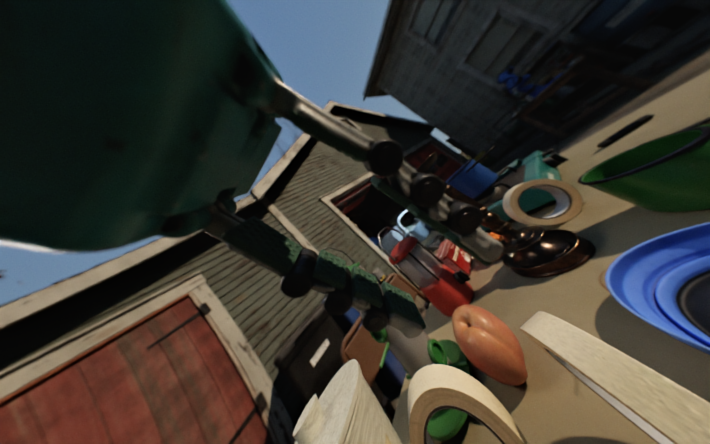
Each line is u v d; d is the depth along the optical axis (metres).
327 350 1.428
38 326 1.594
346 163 3.979
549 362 0.258
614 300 0.264
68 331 1.597
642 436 0.197
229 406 1.550
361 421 0.213
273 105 0.066
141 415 1.466
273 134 0.084
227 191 0.083
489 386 0.285
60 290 1.560
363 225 12.090
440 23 5.871
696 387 0.199
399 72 6.890
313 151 3.813
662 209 0.312
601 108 3.221
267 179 2.637
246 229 0.082
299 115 0.061
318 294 2.156
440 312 0.483
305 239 2.492
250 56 0.056
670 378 0.207
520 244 0.363
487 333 0.261
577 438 0.214
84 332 1.572
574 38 4.768
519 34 5.179
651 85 2.720
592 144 0.629
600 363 0.138
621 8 4.087
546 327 0.164
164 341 1.637
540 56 5.049
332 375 1.371
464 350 0.276
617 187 0.315
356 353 0.669
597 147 0.593
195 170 0.056
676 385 0.126
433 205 0.075
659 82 2.675
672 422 0.122
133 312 1.673
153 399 1.500
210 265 1.996
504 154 5.801
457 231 0.080
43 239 0.054
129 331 1.634
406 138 5.946
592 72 2.838
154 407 1.486
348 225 2.909
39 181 0.050
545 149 3.391
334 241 2.652
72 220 0.054
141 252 1.768
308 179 3.266
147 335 1.638
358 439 0.203
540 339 0.161
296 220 2.658
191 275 1.869
